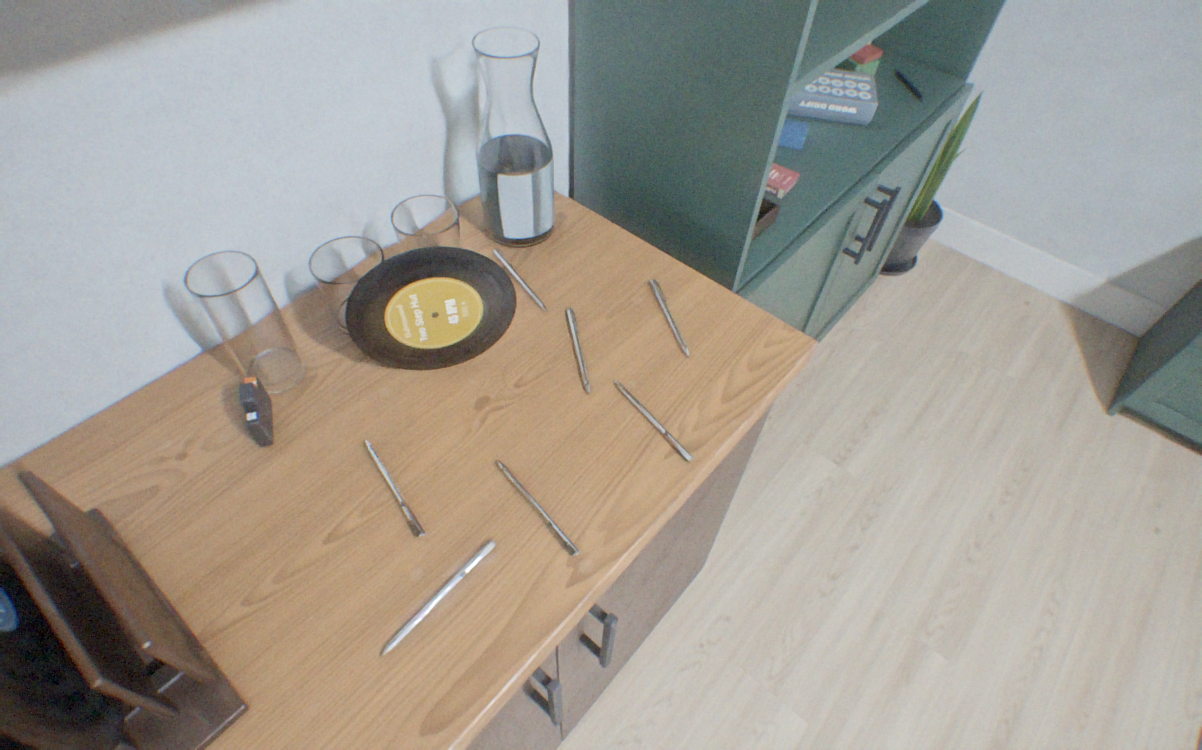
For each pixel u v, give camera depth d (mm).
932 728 1294
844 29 887
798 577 1477
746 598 1441
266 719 507
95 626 477
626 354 760
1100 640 1419
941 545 1543
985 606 1455
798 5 686
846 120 1339
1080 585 1496
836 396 1811
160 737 486
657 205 1003
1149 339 1895
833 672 1352
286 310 778
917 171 1579
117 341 668
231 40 597
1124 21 1617
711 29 768
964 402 1819
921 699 1327
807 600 1445
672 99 866
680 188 950
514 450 671
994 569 1511
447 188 908
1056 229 2001
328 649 541
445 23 760
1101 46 1674
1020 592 1479
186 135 611
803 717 1296
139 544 590
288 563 585
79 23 508
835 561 1505
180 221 650
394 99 764
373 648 543
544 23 879
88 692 436
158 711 471
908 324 2002
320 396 702
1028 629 1427
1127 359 1952
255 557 587
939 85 1464
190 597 563
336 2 651
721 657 1360
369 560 591
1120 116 1733
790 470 1654
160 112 584
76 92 530
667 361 756
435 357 714
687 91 842
